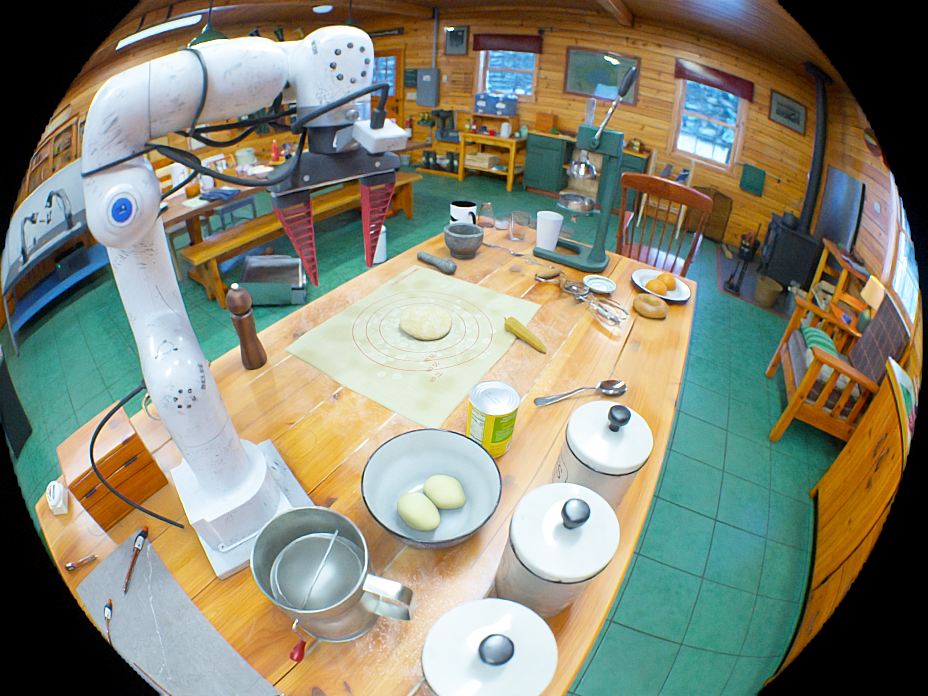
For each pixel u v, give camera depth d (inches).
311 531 16.78
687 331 38.72
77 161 100.20
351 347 33.78
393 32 211.60
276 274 107.02
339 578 16.58
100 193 8.37
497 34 180.91
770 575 44.83
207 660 12.18
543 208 186.57
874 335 57.00
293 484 21.71
